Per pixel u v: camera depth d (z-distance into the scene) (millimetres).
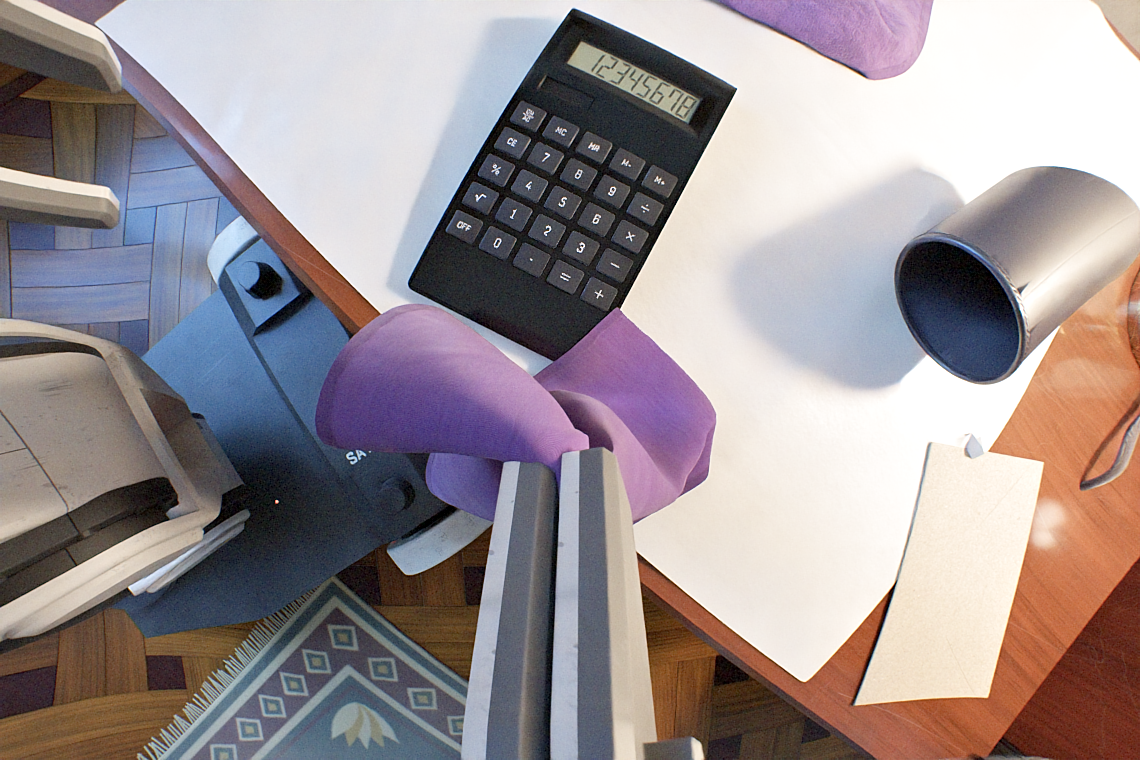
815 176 253
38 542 220
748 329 248
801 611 251
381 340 128
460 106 233
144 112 825
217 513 386
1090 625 364
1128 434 273
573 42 217
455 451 104
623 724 52
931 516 257
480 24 234
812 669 252
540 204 223
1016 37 276
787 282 250
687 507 242
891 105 262
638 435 226
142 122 825
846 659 255
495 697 57
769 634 249
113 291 818
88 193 109
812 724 977
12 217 111
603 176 223
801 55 254
